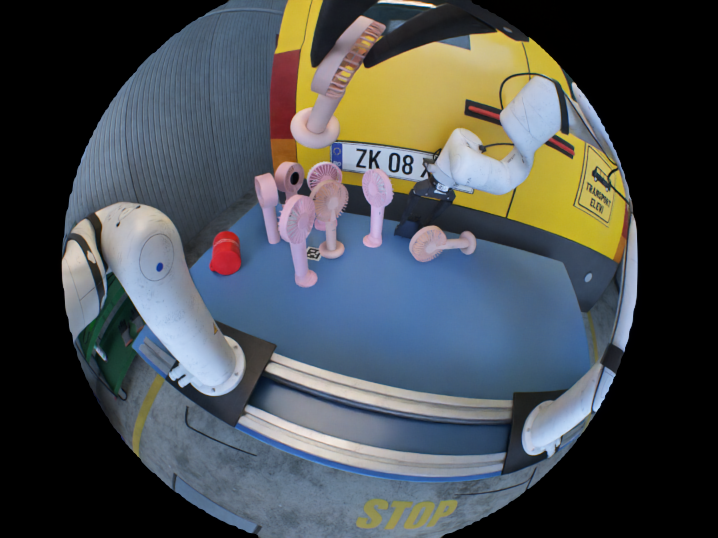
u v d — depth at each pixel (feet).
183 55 3.260
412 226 2.361
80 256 0.329
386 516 1.889
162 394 3.106
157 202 5.038
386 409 1.170
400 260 2.236
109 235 0.544
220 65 5.051
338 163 2.908
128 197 3.958
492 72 1.628
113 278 3.175
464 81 1.846
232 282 1.994
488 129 2.099
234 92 6.366
